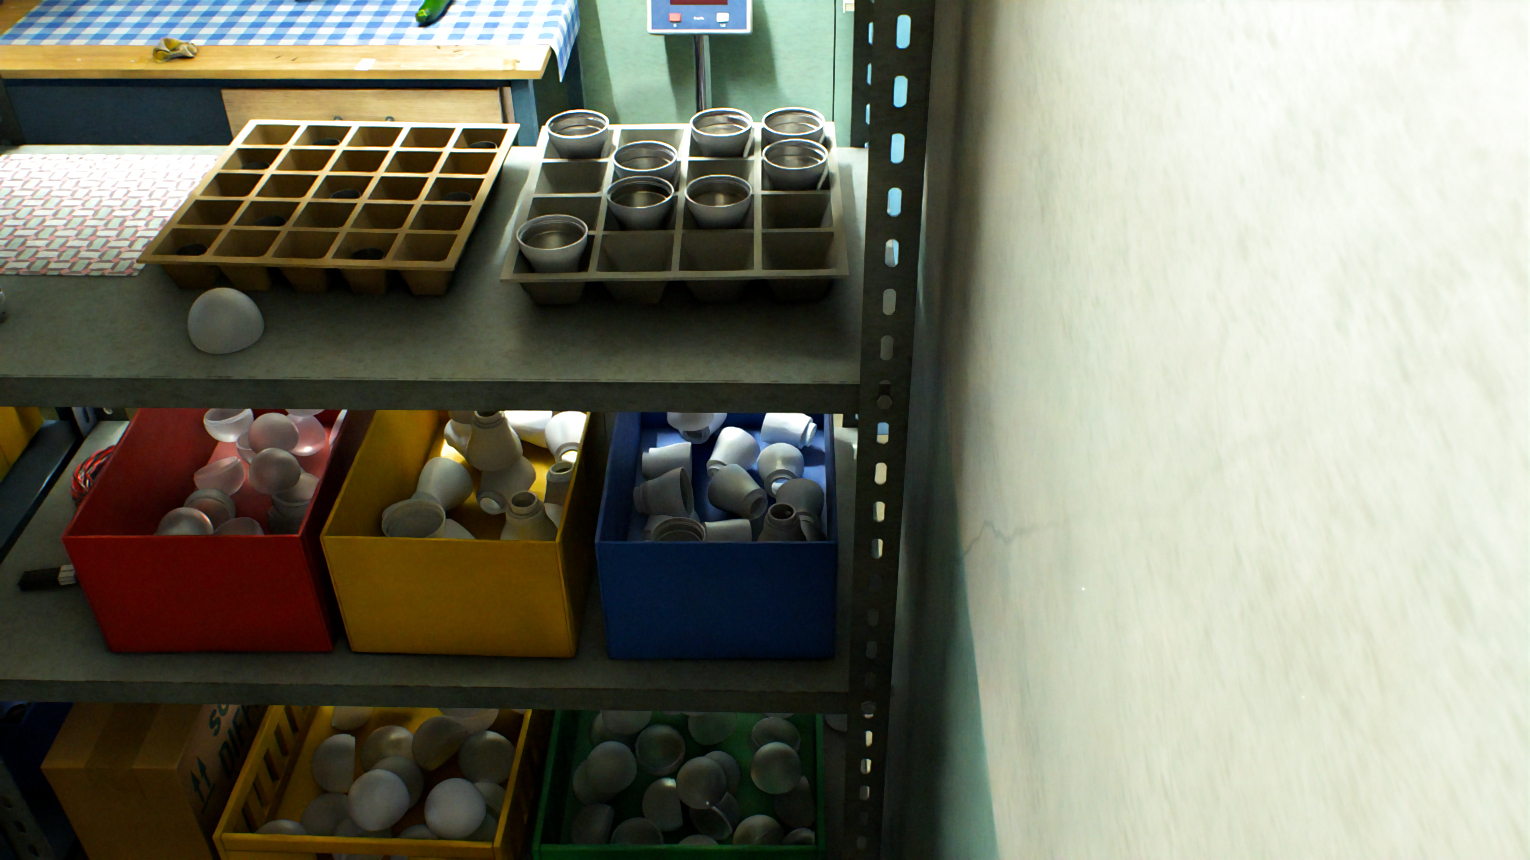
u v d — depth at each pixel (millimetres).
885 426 2901
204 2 2734
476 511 1446
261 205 1203
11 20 2674
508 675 1276
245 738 1574
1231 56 323
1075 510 507
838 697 1260
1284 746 283
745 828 1478
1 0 2741
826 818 1579
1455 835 208
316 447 1503
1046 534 568
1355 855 246
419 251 1159
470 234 1156
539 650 1281
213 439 1530
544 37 2570
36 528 1445
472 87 2513
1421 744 220
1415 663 223
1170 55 379
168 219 1253
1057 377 546
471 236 1224
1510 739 192
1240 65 317
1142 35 411
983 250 784
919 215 950
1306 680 271
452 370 1062
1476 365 203
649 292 1122
